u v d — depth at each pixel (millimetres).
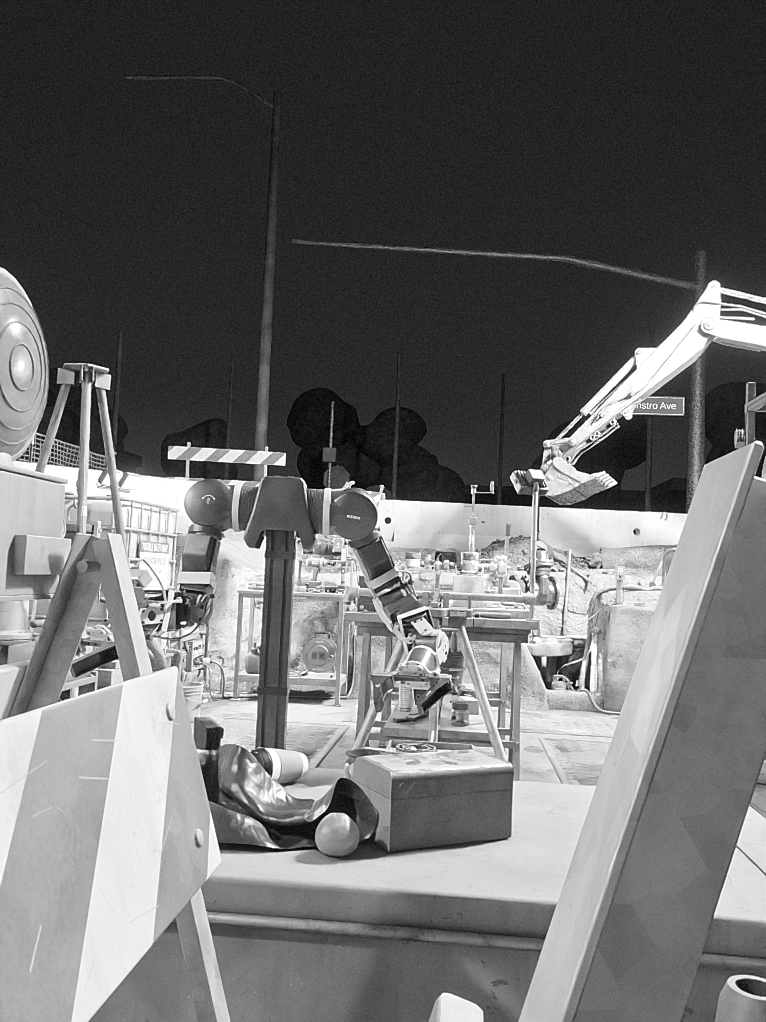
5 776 544
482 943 1017
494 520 13350
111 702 719
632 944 182
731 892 1091
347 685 7263
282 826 1267
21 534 831
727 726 183
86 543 904
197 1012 831
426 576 5597
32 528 852
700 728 184
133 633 836
